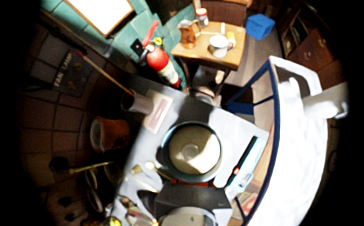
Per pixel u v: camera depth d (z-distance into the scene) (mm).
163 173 195
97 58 194
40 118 78
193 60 515
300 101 147
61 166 126
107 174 239
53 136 117
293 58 545
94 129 187
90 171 149
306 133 116
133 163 226
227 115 187
